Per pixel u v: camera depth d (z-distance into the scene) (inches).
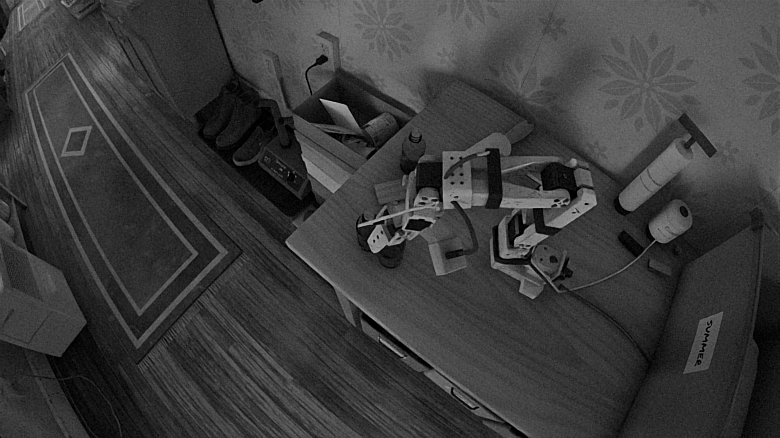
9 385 26.47
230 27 51.02
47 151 61.85
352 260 21.65
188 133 63.67
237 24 48.81
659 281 21.32
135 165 59.83
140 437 38.82
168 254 52.03
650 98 18.93
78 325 42.34
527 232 16.00
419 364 37.91
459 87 28.81
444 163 13.60
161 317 47.35
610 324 19.98
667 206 20.37
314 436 41.58
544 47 22.26
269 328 48.00
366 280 21.11
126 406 40.69
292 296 50.27
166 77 50.53
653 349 19.09
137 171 59.20
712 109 15.67
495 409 17.82
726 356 11.73
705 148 15.25
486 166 13.57
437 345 19.47
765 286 15.68
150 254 51.85
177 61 50.39
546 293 20.95
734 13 10.42
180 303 48.57
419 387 45.07
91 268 49.96
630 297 20.80
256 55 52.61
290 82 52.03
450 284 21.13
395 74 35.53
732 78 13.20
